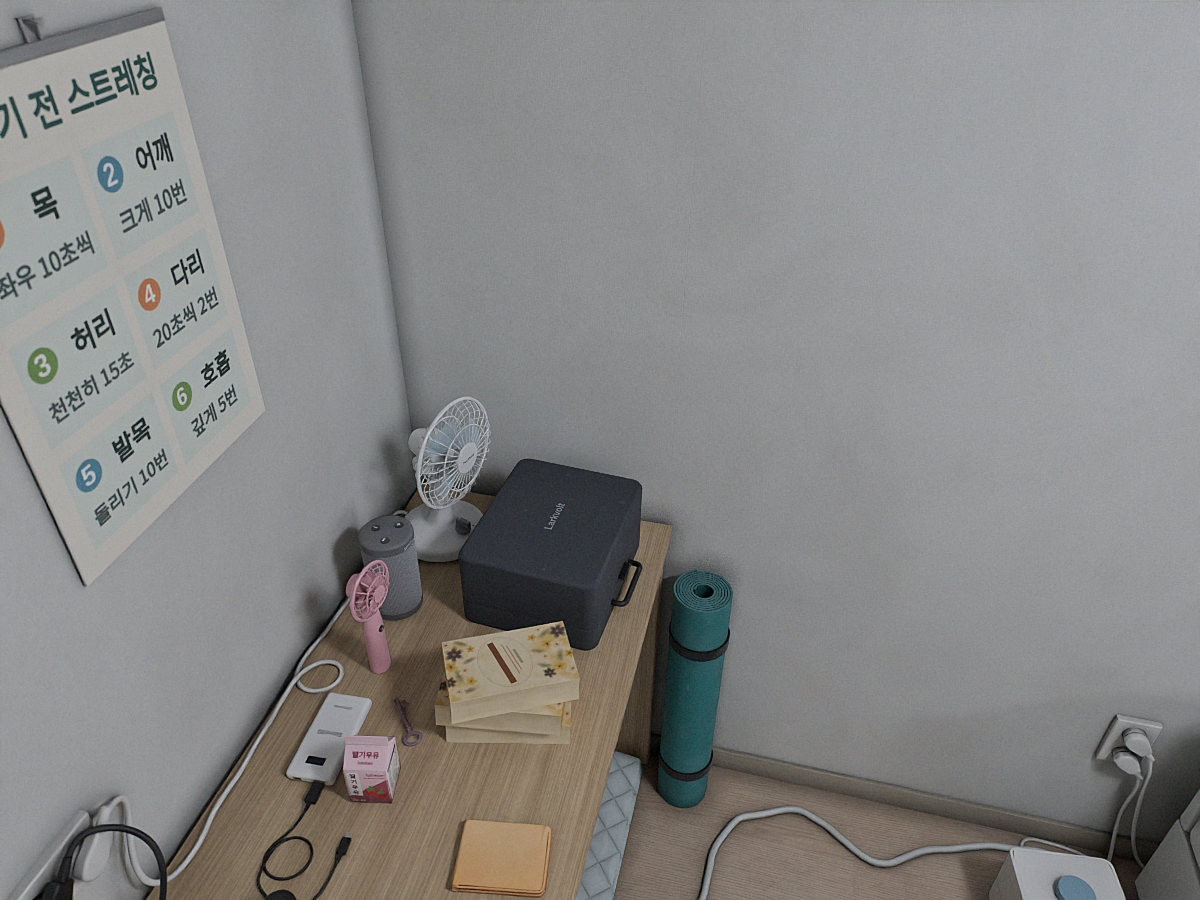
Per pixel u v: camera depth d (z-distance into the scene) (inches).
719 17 45.42
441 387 63.36
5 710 33.27
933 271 50.20
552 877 43.50
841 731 73.95
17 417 31.47
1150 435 52.73
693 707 68.80
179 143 37.39
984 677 66.72
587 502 58.06
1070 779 70.66
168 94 36.39
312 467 52.70
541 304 57.49
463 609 57.83
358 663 54.15
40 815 35.82
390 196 55.67
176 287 38.45
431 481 58.66
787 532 63.35
